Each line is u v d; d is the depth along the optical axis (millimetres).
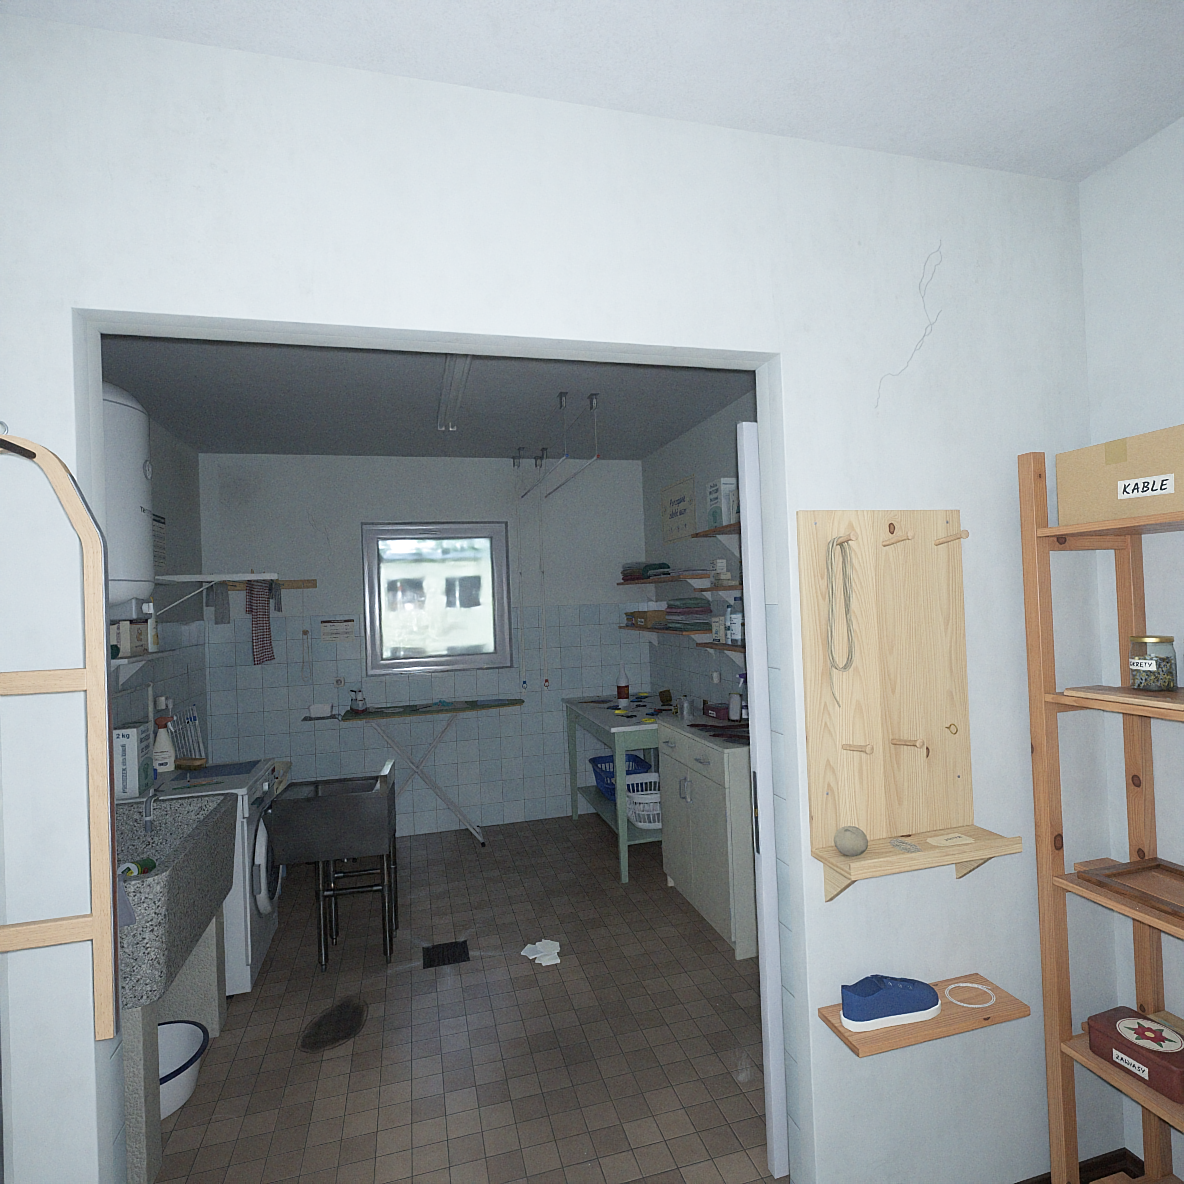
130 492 2154
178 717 3719
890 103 1479
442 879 3914
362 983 2858
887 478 1626
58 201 1190
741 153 1542
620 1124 2034
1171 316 1597
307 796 3029
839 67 1371
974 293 1705
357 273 1318
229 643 4423
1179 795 1616
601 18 1233
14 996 1148
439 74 1348
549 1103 2131
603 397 3540
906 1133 1601
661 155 1491
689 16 1237
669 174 1495
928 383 1663
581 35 1269
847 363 1604
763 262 1551
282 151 1288
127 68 1222
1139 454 1401
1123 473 1434
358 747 4617
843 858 1475
